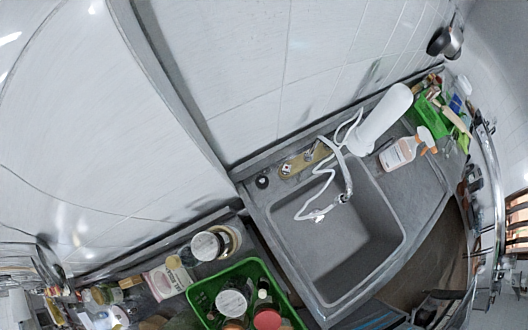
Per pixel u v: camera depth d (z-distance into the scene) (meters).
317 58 0.317
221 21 0.166
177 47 0.169
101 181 0.149
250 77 0.283
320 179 0.782
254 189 0.620
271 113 0.424
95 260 0.342
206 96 0.269
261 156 0.555
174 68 0.193
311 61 0.318
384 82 0.633
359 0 0.195
